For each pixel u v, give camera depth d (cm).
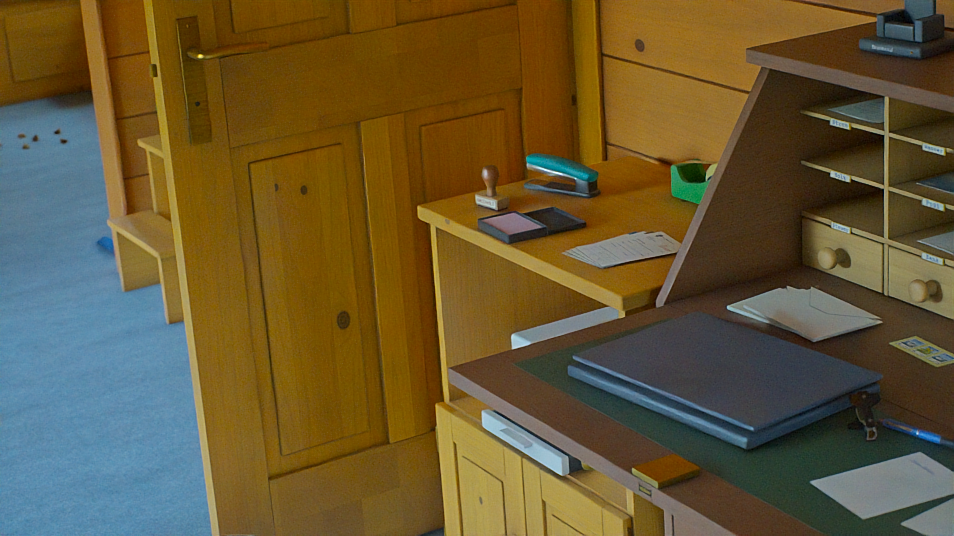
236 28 312.8
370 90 328.6
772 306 252.3
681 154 327.7
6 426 427.4
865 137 271.1
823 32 265.1
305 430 339.8
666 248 279.4
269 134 320.3
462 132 341.5
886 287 255.4
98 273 532.0
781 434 213.0
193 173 314.6
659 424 219.5
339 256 334.4
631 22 332.0
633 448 213.7
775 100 260.3
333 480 345.1
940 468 202.8
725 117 313.9
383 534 354.1
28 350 474.9
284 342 332.9
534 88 346.7
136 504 382.6
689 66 319.6
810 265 268.7
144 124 512.9
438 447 324.3
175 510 378.7
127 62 505.8
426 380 352.0
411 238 340.8
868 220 261.4
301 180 326.5
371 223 335.6
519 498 301.9
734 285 264.2
